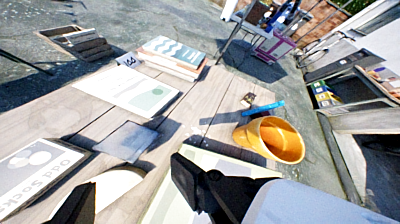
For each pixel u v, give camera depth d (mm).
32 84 785
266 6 1027
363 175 1450
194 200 50
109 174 165
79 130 202
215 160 198
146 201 180
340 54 2600
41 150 154
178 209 146
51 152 156
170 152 231
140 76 275
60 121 200
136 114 251
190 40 1903
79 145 191
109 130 217
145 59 306
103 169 184
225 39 2458
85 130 205
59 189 158
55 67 903
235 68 1887
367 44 2201
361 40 2362
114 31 1382
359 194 1245
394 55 1734
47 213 144
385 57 1818
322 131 1706
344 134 1882
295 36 4200
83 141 195
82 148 184
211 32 2412
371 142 1890
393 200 1376
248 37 3109
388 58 1776
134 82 259
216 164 194
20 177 136
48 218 142
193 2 3204
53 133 188
